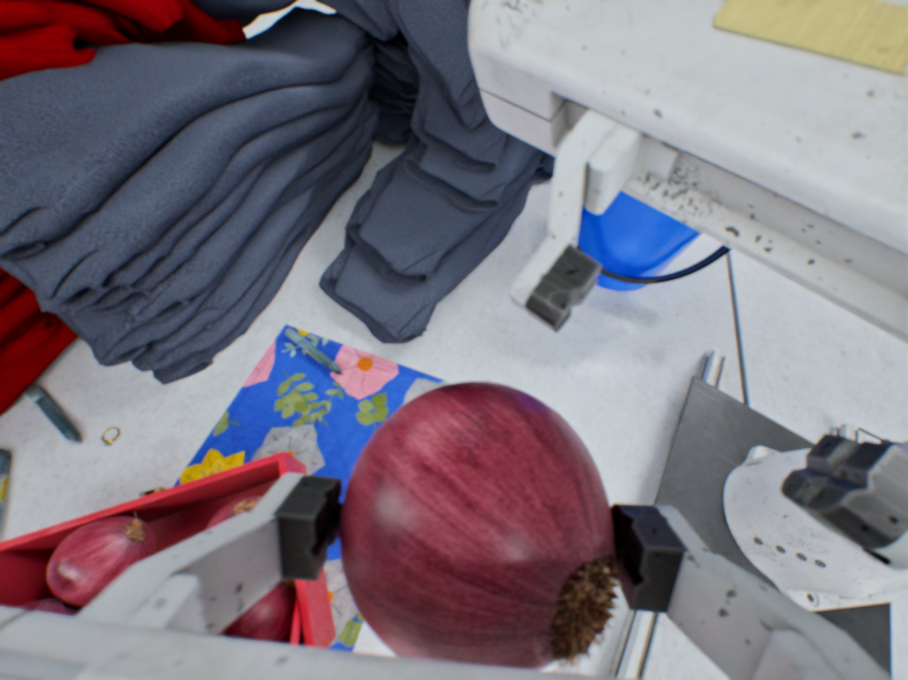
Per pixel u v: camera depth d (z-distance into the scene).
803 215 0.076
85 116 0.324
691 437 0.475
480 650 0.065
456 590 0.064
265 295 0.529
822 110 0.061
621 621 0.393
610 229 0.541
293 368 0.502
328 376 0.502
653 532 0.078
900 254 0.068
